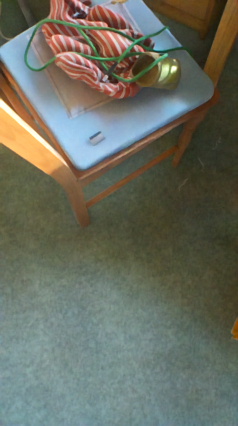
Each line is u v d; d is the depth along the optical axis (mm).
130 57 626
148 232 1060
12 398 951
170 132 1142
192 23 1216
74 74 624
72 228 1066
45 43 699
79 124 654
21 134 407
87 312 1005
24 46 699
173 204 1081
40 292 1021
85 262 1040
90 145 644
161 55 592
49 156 501
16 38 704
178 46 694
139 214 1075
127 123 654
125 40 622
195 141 1133
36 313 1006
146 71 551
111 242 1054
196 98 665
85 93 669
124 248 1049
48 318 1002
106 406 943
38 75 681
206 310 1002
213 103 689
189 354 974
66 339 988
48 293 1020
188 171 1108
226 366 964
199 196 1087
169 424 930
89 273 1032
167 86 614
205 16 1131
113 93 640
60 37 614
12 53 695
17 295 1019
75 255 1046
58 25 639
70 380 961
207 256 1040
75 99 666
